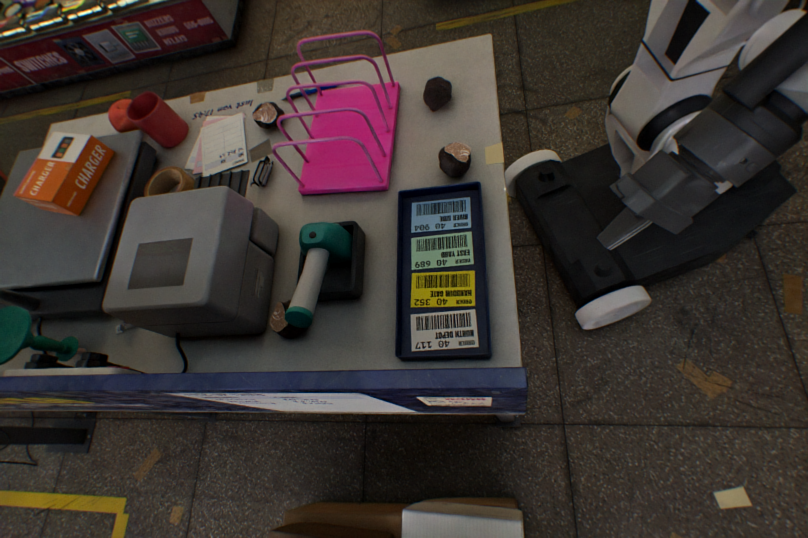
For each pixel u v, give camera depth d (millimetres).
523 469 1293
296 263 814
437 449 1376
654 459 1218
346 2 2298
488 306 664
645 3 1794
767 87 419
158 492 1567
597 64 1747
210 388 427
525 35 1899
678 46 818
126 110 1013
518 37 1905
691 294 1348
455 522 975
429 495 1334
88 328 889
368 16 2212
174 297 651
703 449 1198
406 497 1348
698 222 1257
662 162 496
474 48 894
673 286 1370
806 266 1295
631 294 1210
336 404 540
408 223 778
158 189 949
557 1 1921
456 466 1344
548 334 1416
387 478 1383
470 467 1332
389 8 2193
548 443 1301
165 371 802
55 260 872
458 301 699
